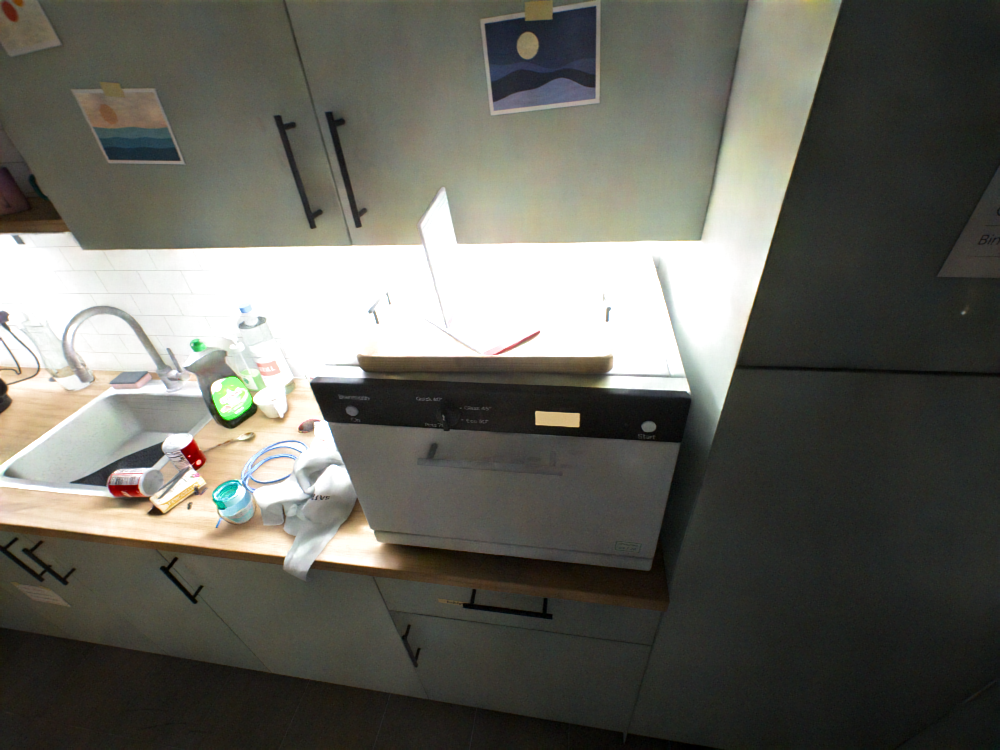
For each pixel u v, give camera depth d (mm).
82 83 680
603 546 795
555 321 745
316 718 1453
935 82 337
